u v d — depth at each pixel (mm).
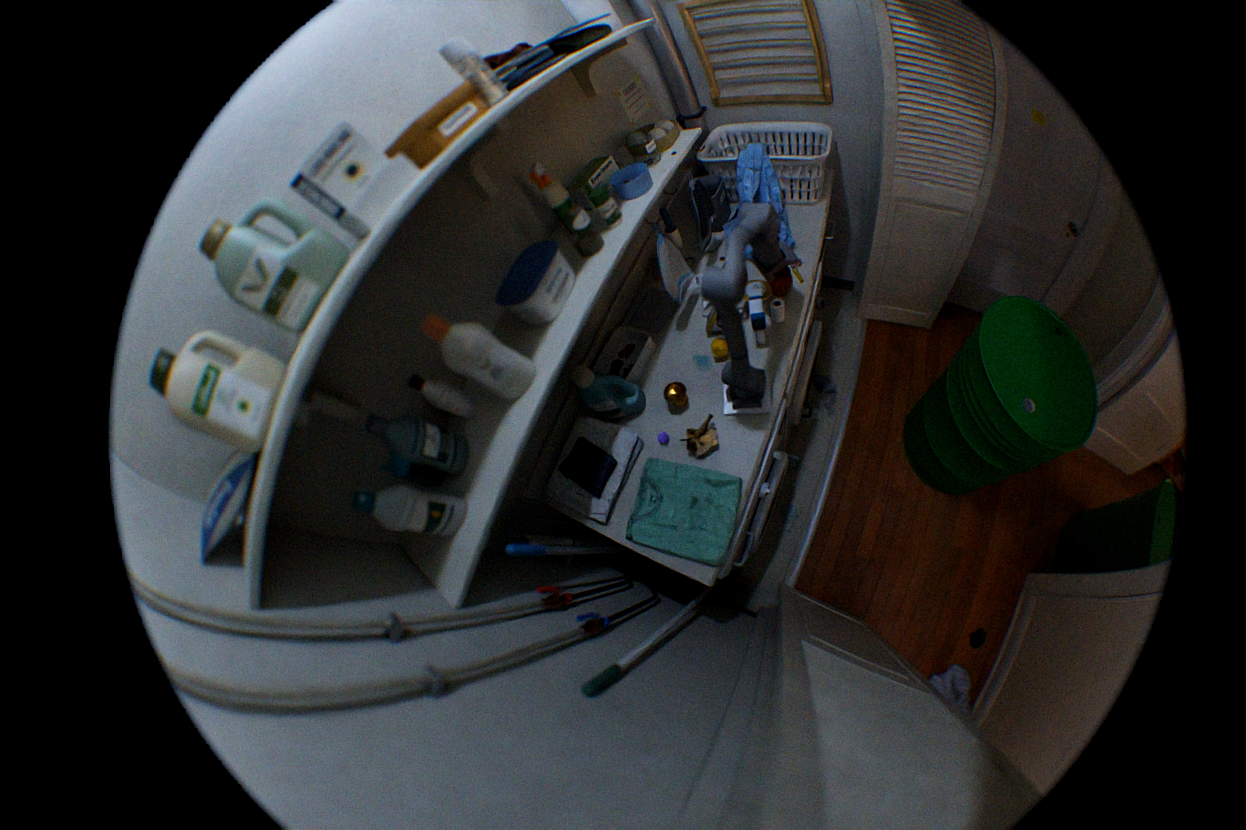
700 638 980
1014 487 1147
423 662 387
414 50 285
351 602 408
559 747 344
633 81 836
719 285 555
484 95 358
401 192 323
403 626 409
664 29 682
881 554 1384
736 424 969
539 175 628
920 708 386
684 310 1175
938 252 1087
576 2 360
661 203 1260
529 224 790
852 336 1771
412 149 338
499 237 731
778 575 1553
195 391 167
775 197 1026
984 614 1036
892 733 284
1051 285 873
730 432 969
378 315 547
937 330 1559
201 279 178
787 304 1024
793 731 260
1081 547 686
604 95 778
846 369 1732
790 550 1571
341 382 517
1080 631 409
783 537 1605
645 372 1152
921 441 1276
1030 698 503
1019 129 366
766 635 973
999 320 719
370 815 97
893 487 1456
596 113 793
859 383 1682
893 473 1476
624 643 770
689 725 495
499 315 818
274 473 261
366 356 552
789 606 976
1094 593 411
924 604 1210
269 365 290
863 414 1627
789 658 493
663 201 1267
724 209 1179
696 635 996
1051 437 562
